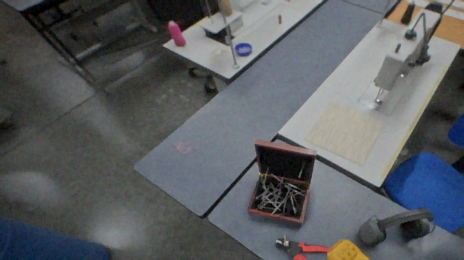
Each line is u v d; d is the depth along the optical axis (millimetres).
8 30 2608
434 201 1175
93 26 2654
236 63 1163
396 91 1108
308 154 709
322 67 1215
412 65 860
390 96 1093
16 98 2129
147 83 2230
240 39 1288
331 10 1466
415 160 1282
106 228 1579
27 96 2142
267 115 1061
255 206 849
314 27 1380
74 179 1749
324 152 944
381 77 936
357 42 1316
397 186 1209
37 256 1052
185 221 1605
